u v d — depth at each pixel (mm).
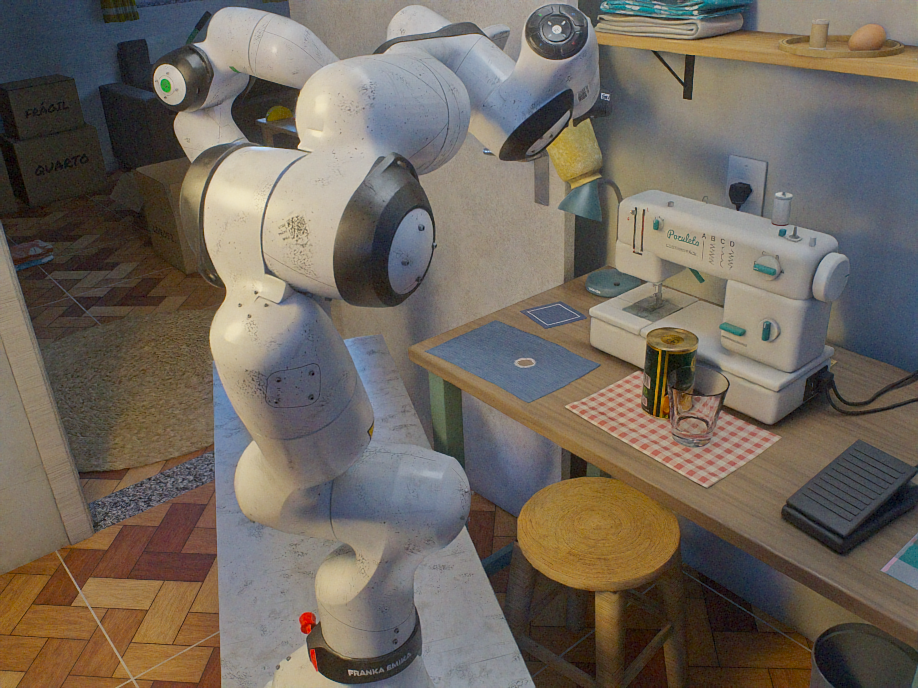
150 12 5556
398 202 620
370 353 1875
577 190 1612
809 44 1273
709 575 2040
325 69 675
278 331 643
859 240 1464
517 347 1558
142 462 2580
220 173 661
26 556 2189
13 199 4972
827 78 1412
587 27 906
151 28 5595
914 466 1170
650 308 1481
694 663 1814
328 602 906
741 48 1314
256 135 5460
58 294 3826
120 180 4514
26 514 2152
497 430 2196
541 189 1773
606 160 1861
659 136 1727
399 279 633
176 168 4155
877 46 1196
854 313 1517
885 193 1400
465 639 1129
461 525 850
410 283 648
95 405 2898
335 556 938
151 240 4419
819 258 1188
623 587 1422
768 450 1235
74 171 5160
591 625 1927
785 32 1443
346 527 841
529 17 913
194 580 2117
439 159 764
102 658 1898
